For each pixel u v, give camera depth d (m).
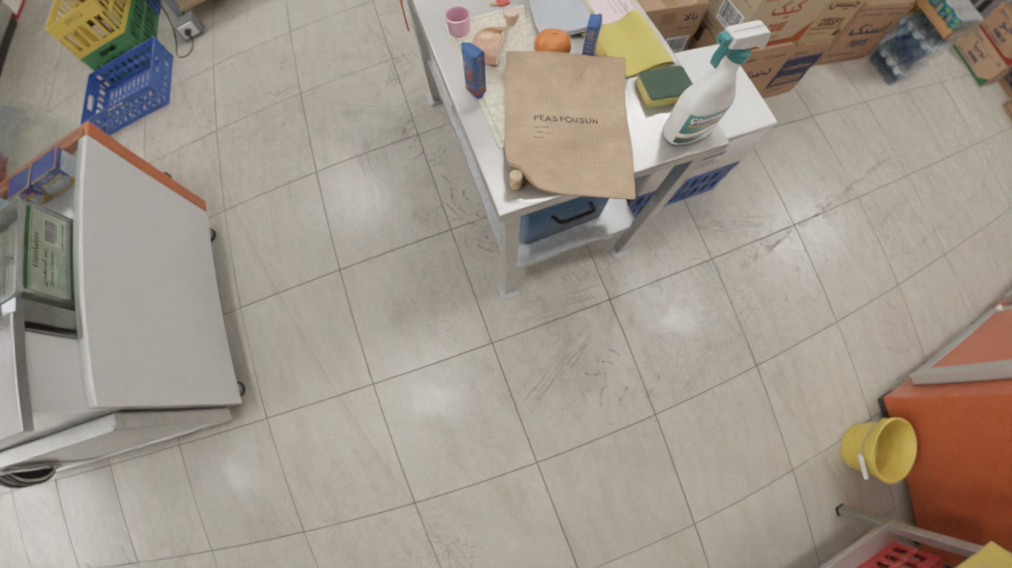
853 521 1.200
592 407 1.335
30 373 0.561
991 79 1.595
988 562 0.535
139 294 0.929
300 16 1.746
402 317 1.412
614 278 1.432
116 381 0.759
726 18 1.113
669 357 1.368
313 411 1.340
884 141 1.565
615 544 1.229
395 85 1.627
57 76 1.772
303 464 1.298
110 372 0.749
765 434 1.297
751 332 1.380
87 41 1.448
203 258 1.299
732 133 1.049
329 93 1.628
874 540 0.951
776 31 1.121
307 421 1.332
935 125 1.596
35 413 0.563
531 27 0.793
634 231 1.227
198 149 1.588
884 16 1.337
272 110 1.618
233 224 1.501
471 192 1.510
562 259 1.450
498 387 1.356
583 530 1.243
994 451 0.783
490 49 0.734
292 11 1.758
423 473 1.294
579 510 1.259
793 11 1.035
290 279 1.447
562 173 0.713
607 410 1.332
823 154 1.544
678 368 1.358
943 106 1.629
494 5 0.813
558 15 0.792
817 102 1.607
